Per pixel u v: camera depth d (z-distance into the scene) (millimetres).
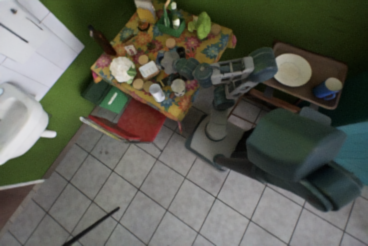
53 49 1024
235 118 1551
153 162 1508
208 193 1391
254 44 1050
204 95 1648
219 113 798
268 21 865
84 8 1069
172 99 853
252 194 1357
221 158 668
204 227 1323
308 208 1292
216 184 1405
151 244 1325
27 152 1231
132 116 1164
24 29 776
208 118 878
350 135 798
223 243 1280
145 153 1539
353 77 875
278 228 1274
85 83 1384
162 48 950
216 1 925
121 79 845
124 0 1310
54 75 1112
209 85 522
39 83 1052
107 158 1560
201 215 1349
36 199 1514
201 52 918
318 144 122
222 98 675
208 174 1434
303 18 761
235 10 911
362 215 1246
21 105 917
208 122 870
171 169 1475
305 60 772
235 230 1297
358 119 700
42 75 1044
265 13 836
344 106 821
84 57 1251
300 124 144
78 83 1322
